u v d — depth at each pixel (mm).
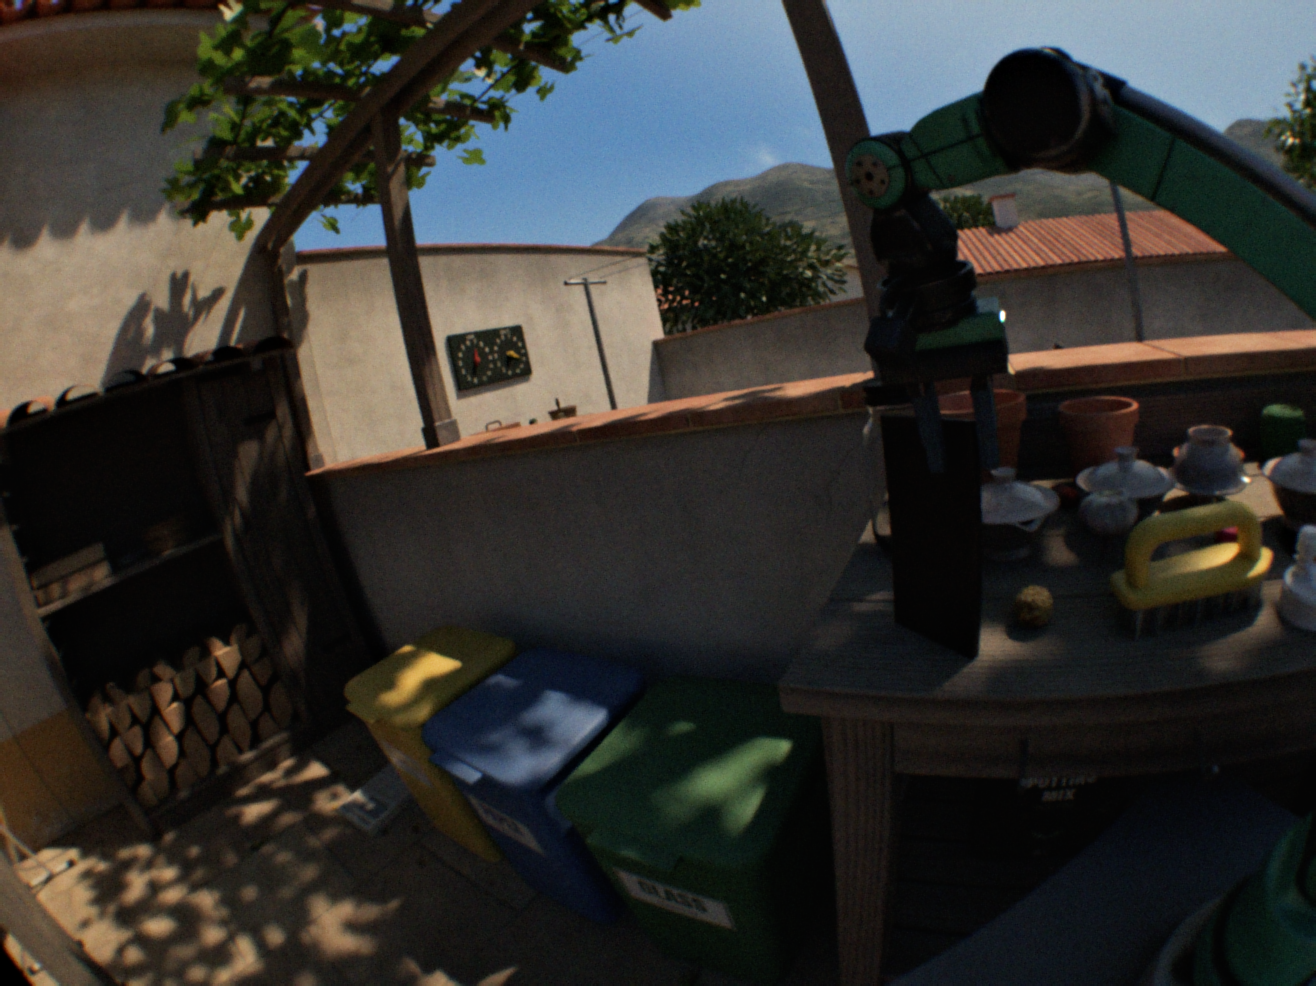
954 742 354
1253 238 110
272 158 1395
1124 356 609
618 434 1056
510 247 3402
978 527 322
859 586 499
